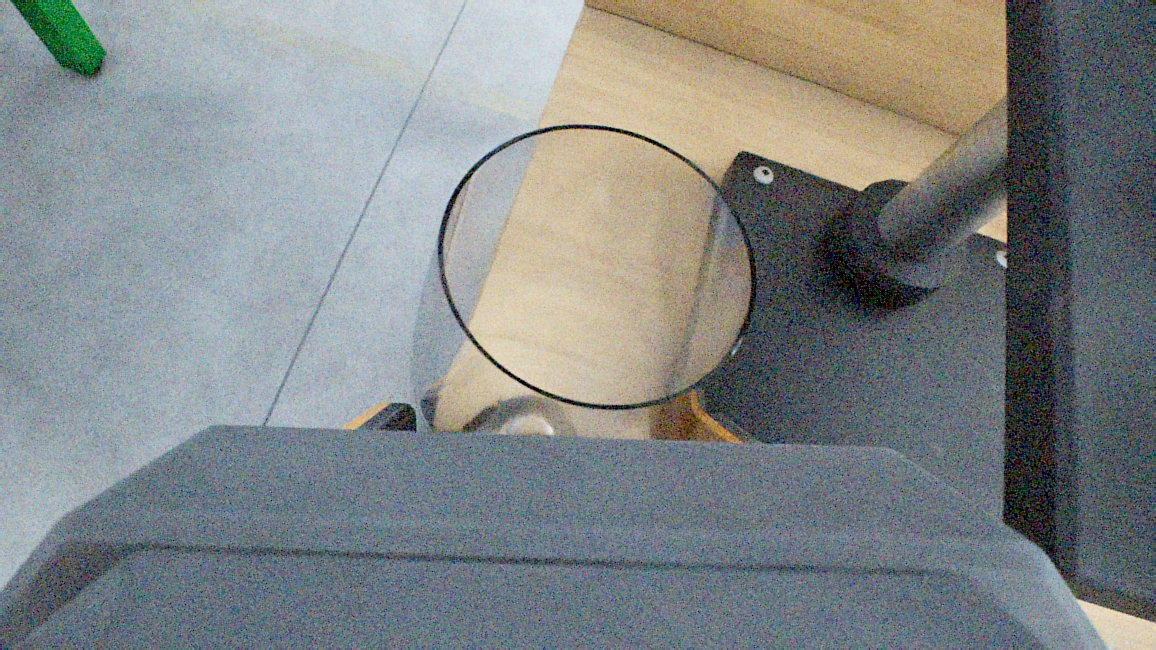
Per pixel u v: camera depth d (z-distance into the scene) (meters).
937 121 0.428
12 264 1.203
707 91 0.411
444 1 1.583
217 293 1.248
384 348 1.264
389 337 1.272
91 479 1.103
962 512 0.053
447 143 1.444
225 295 1.249
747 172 0.356
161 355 1.192
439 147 1.437
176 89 1.384
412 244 1.347
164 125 1.351
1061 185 0.124
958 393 0.330
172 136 1.345
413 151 1.423
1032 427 0.112
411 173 1.404
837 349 0.327
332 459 0.060
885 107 0.429
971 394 0.331
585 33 0.412
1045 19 0.142
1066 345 0.111
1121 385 0.109
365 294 1.294
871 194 0.332
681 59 0.417
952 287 0.352
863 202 0.329
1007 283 0.130
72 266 1.220
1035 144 0.133
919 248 0.310
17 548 1.050
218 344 1.215
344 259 1.312
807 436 0.308
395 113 1.450
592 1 0.416
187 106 1.374
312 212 1.336
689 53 0.420
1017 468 0.112
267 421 1.182
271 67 1.440
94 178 1.287
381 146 1.415
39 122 1.309
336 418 1.204
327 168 1.376
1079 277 0.116
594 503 0.053
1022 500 0.109
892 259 0.320
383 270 1.318
